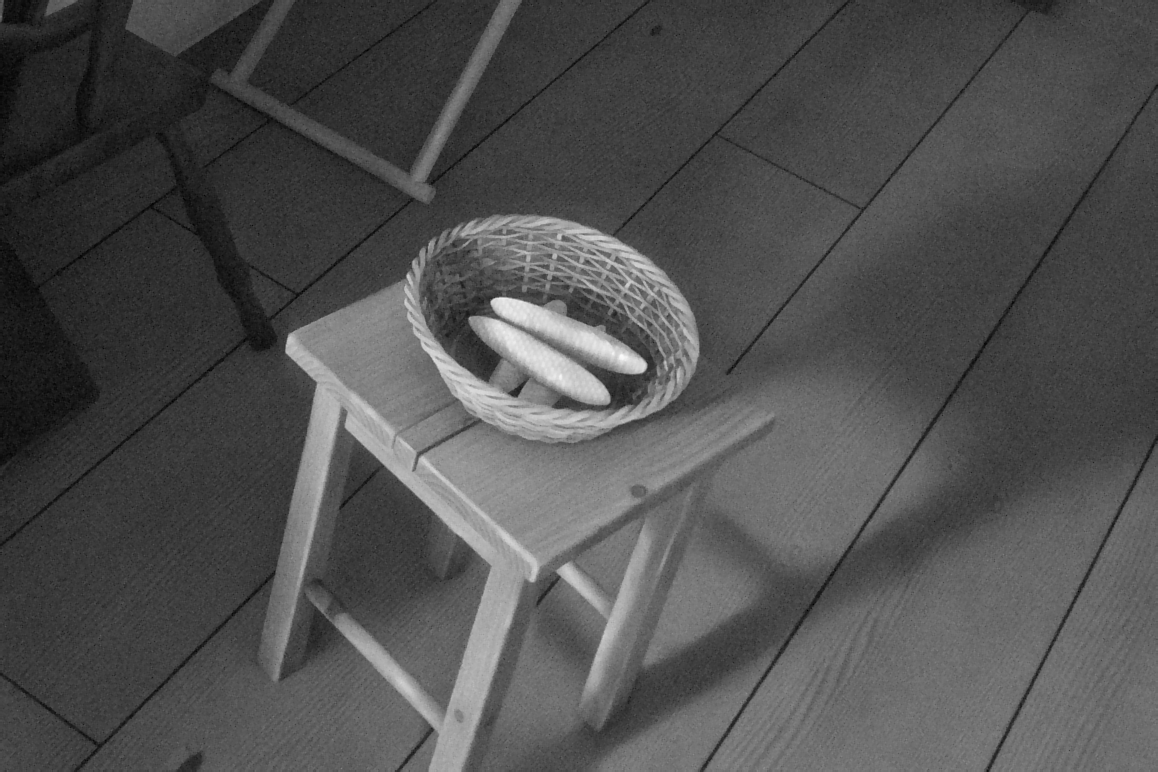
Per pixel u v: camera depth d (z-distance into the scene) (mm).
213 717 2041
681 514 1918
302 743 2034
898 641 2274
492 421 1780
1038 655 2293
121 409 2357
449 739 1881
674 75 3109
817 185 2944
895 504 2446
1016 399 2638
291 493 2297
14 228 2576
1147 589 2404
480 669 1815
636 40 3170
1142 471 2569
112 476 2273
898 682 2227
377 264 2639
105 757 1983
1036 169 3071
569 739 2093
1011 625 2322
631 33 3183
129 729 2013
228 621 2140
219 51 2958
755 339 2649
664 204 2845
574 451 1787
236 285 2403
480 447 1771
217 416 2374
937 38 3327
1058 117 3197
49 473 2261
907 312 2744
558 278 1972
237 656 2106
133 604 2136
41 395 2252
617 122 2984
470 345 1867
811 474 2464
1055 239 2938
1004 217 2958
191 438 2339
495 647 1790
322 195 2733
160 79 2253
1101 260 2913
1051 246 2922
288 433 2371
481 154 2866
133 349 2439
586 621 2222
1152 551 2457
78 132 2128
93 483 2260
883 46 3279
